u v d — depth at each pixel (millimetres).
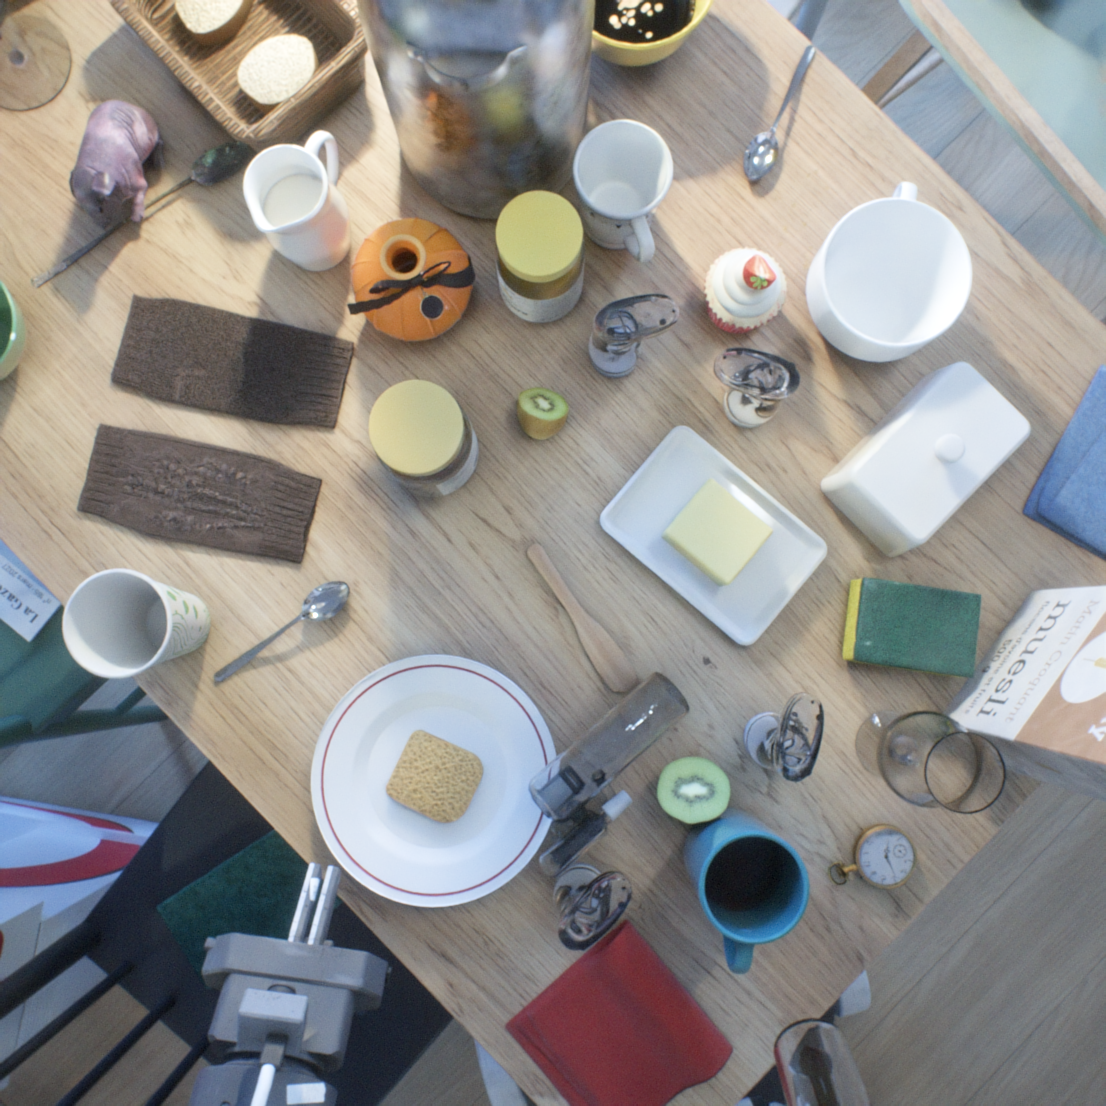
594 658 749
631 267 776
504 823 733
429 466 659
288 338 768
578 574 759
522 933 740
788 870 688
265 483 760
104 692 1498
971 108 1560
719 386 769
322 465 765
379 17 567
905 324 758
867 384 769
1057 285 774
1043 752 597
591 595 758
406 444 660
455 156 672
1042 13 781
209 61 780
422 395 662
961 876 1477
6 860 1225
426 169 719
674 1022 710
